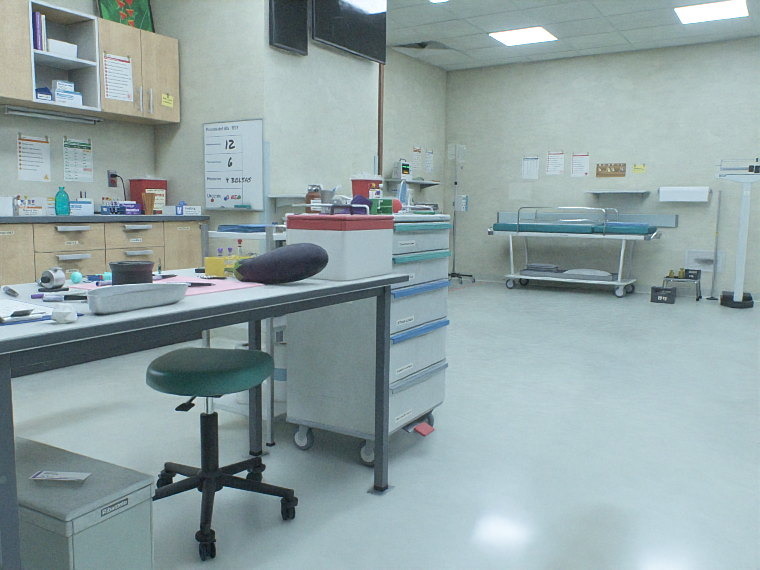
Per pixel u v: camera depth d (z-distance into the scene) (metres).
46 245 3.722
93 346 1.278
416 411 2.636
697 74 7.352
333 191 2.603
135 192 4.741
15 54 3.751
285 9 4.394
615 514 2.123
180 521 2.041
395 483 2.343
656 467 2.519
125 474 1.503
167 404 3.235
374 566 1.799
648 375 3.927
